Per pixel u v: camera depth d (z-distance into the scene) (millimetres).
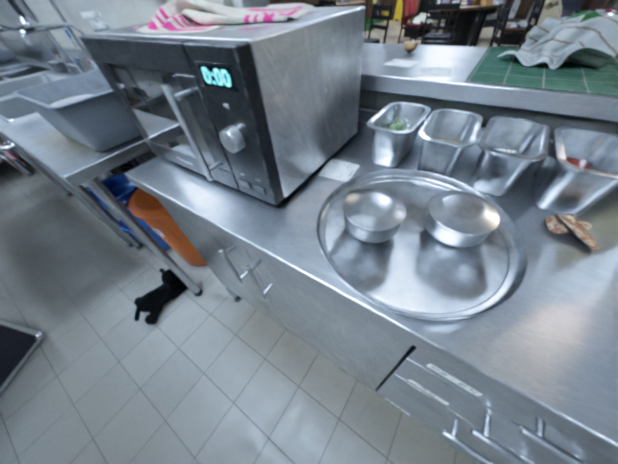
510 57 635
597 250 382
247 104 342
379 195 411
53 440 930
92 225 1800
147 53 395
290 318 811
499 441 480
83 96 860
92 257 1576
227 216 502
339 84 517
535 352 290
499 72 559
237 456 861
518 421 373
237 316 1225
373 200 400
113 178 1677
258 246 439
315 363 1051
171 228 1167
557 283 349
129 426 944
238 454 865
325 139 556
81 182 701
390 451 842
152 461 868
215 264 931
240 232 467
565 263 370
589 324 308
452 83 541
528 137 500
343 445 862
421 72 602
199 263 1434
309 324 717
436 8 3154
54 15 1477
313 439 878
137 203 1135
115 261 1538
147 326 1222
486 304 328
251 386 1008
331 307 511
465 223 357
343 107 570
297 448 865
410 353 441
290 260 412
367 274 378
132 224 886
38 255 1624
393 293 353
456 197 393
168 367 1082
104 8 1157
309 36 388
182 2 442
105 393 1029
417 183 528
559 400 258
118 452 892
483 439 400
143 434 923
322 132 533
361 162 608
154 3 958
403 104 601
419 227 439
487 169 456
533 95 480
